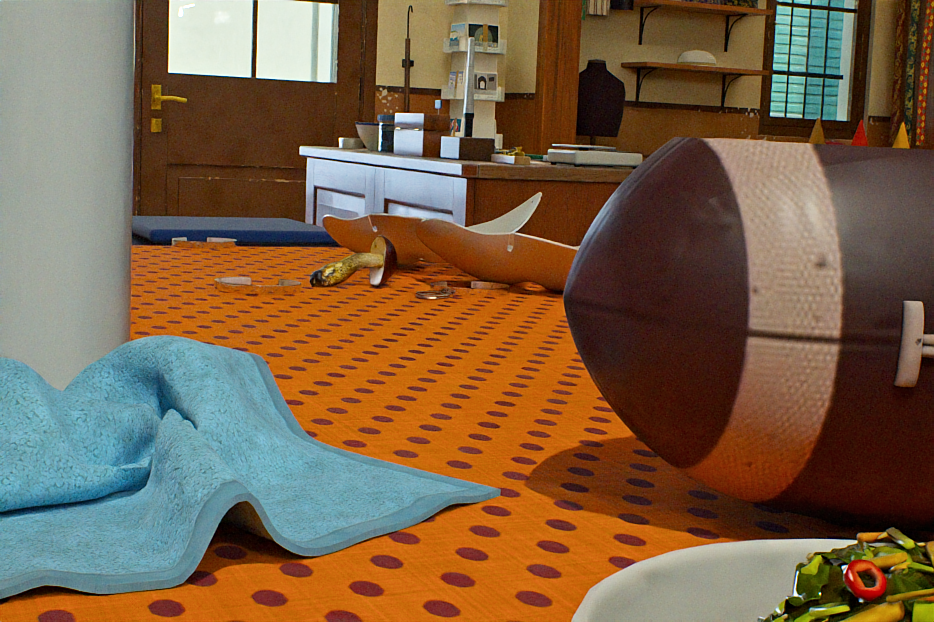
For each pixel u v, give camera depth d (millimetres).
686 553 318
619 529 435
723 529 441
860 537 273
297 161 6009
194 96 5793
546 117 6017
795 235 393
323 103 6027
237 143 5891
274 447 470
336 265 1025
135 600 351
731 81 6795
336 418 577
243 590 362
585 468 512
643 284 407
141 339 499
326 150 3901
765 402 398
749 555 326
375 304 944
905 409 397
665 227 407
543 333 848
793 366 393
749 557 326
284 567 382
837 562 268
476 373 699
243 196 5932
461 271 1188
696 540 428
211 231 1343
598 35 6541
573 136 6082
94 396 496
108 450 446
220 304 906
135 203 5731
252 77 5885
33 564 360
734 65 6873
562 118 6050
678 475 509
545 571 390
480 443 544
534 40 6097
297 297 961
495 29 5859
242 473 452
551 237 3182
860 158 403
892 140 7218
